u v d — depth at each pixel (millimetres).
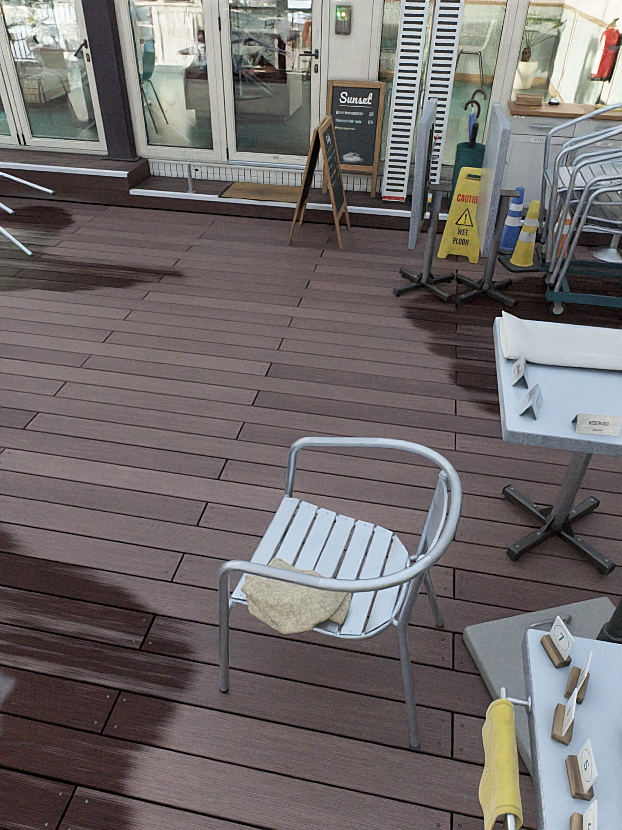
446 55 4566
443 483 1586
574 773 986
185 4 8774
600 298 3677
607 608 2048
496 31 8759
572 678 1116
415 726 1697
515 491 2501
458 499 1484
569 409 1816
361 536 1830
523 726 1730
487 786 1072
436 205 3759
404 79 4675
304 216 5099
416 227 3548
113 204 5369
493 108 3585
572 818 940
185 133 6334
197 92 6727
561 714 1063
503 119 3292
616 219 3462
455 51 4544
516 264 4411
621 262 4511
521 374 1886
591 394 1880
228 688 1858
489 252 3535
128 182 5227
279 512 1881
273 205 5089
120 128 5346
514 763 1032
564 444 1723
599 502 2467
